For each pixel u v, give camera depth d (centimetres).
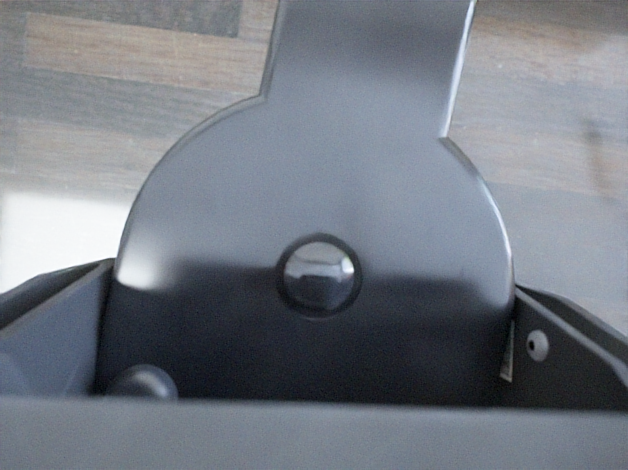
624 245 11.0
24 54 10.6
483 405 8.2
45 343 6.4
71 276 8.3
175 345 8.1
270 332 8.1
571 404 6.7
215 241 8.1
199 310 8.1
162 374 7.9
